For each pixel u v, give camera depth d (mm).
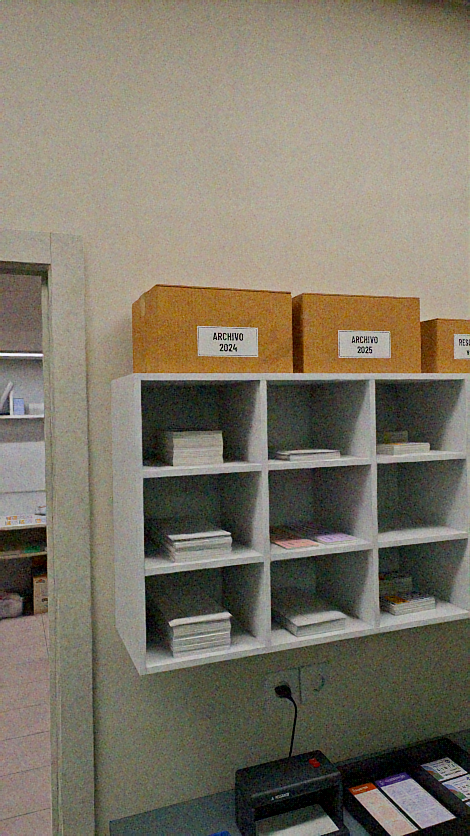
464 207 1595
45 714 3507
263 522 1119
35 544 5453
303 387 1421
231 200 1364
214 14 1351
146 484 1289
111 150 1270
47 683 3902
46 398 1255
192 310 1089
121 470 1165
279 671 1400
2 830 2557
